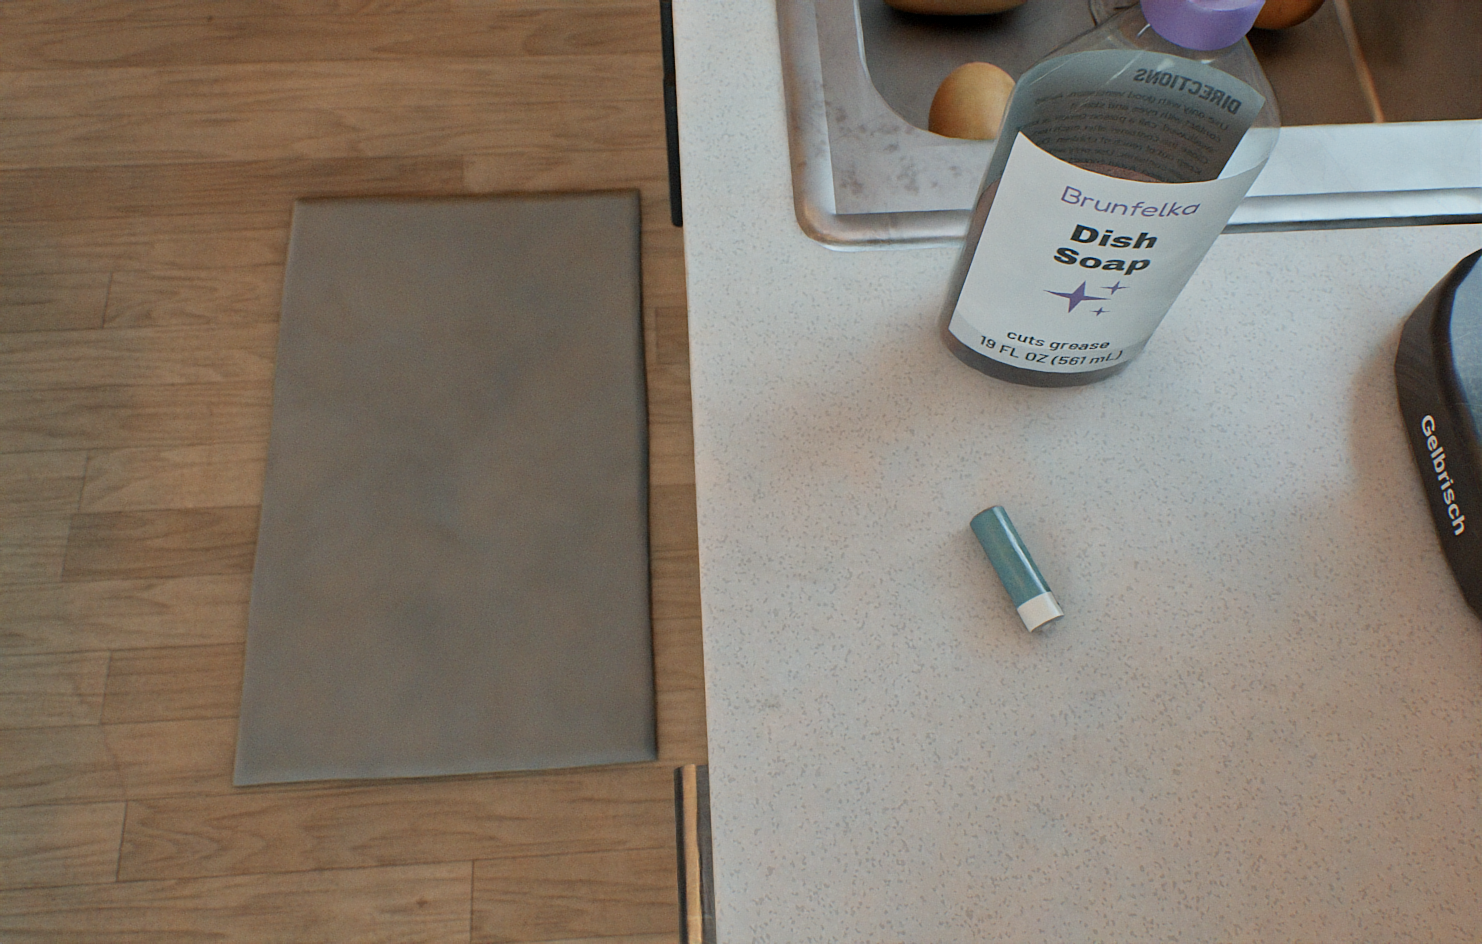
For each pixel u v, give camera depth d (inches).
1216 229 16.33
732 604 18.59
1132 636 18.53
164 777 52.30
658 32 69.28
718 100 22.45
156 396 59.49
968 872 17.11
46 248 62.71
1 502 57.14
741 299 20.77
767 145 22.07
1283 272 21.19
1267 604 18.78
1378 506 19.47
